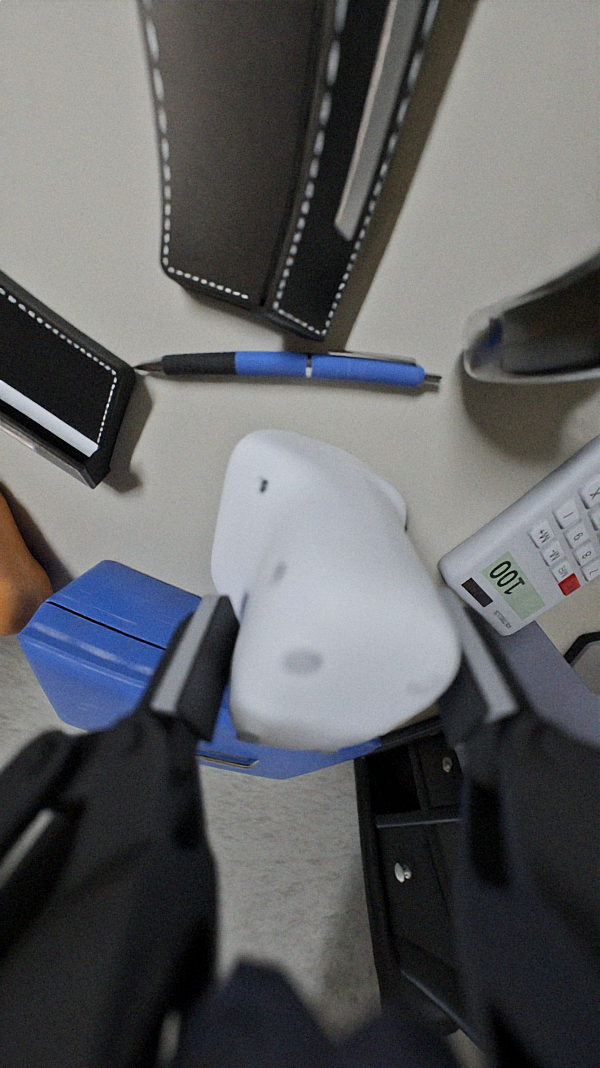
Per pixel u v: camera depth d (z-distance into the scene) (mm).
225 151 62
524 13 61
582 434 109
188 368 100
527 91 64
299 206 58
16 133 72
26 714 255
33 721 254
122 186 73
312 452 87
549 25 62
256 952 224
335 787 382
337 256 70
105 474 132
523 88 64
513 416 109
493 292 83
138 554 174
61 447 124
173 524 157
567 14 61
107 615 142
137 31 63
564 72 64
